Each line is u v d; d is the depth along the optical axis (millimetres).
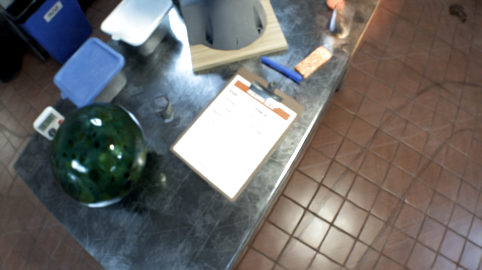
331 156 1695
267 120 803
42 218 1651
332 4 926
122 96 871
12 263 1537
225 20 803
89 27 2154
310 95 829
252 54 877
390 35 2010
